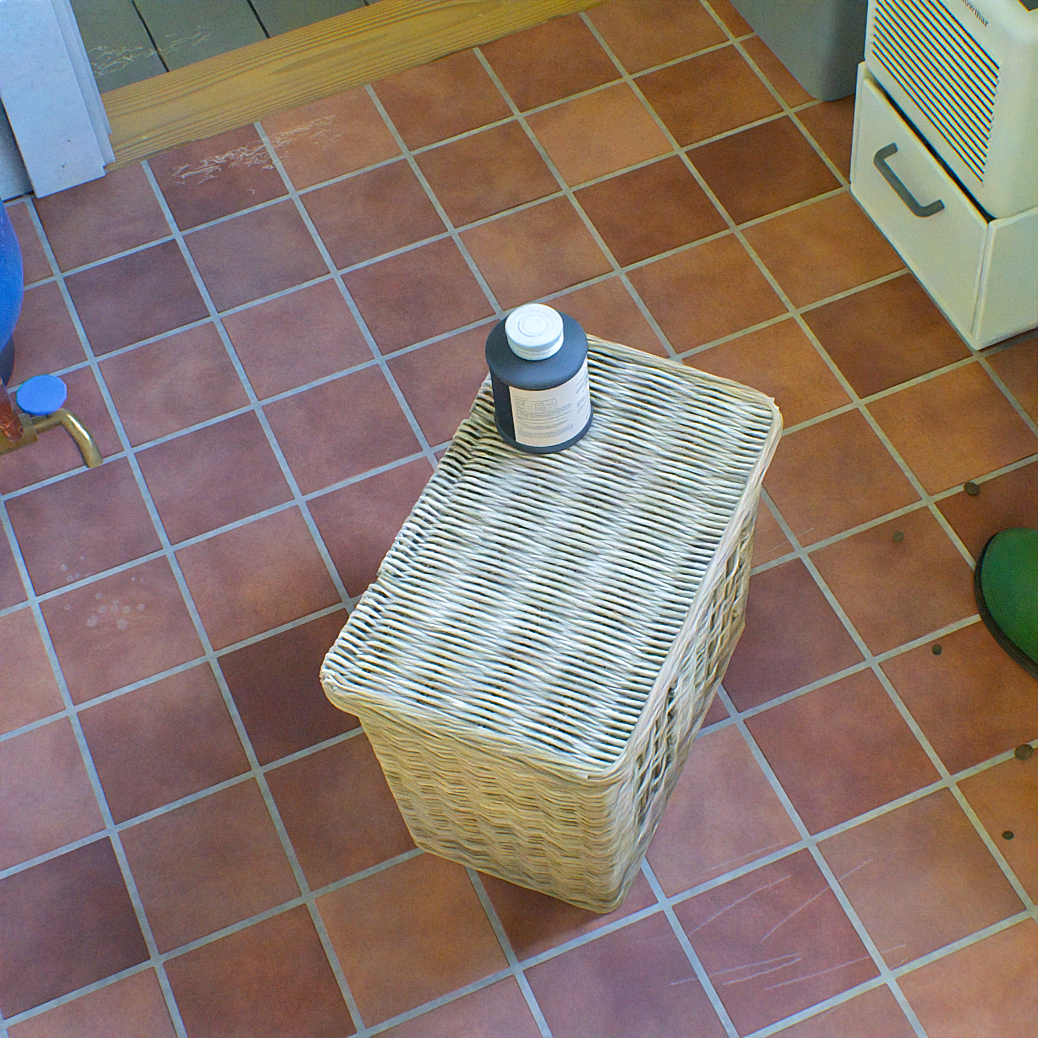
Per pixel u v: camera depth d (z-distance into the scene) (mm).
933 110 2098
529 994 1847
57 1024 1861
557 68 2598
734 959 1851
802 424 2222
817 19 2422
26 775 2023
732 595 1921
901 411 2221
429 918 1898
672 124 2521
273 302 2387
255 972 1878
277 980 1871
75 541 2195
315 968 1876
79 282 2430
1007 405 2216
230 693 2065
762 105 2530
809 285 2342
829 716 1997
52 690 2081
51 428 2127
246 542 2178
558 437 1796
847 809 1935
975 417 2209
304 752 2018
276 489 2218
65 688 2084
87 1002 1872
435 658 1686
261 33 2682
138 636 2114
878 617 2063
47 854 1969
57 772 2022
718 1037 1808
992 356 2259
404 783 1817
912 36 2082
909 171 2213
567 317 1771
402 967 1870
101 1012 1865
